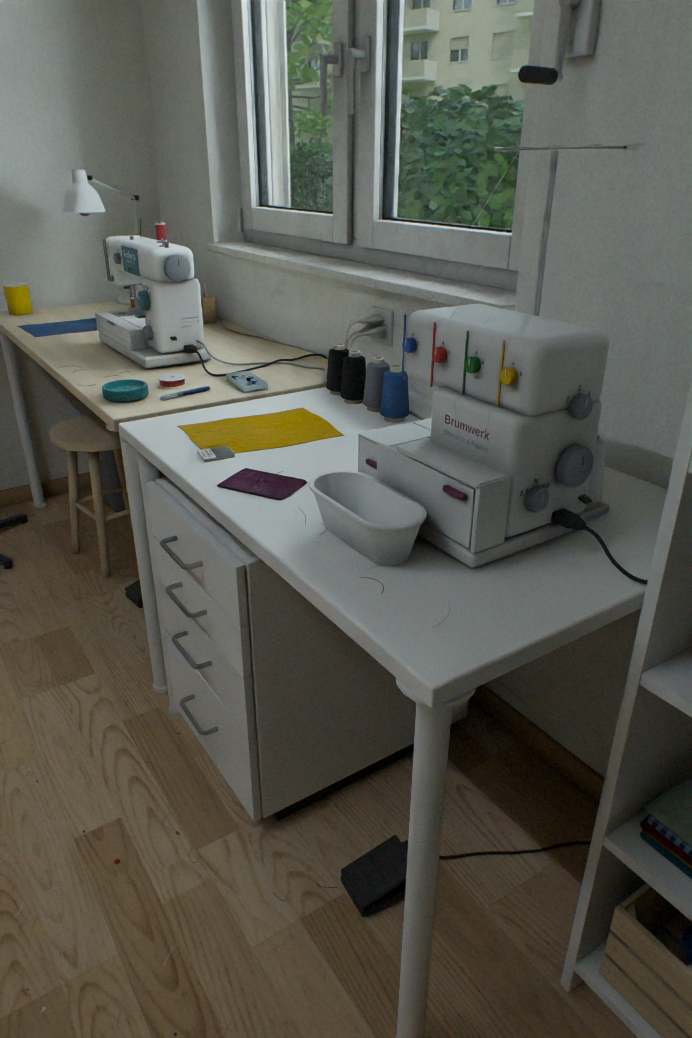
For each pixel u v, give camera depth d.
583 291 1.278
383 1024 1.146
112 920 1.300
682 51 1.041
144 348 1.921
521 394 0.893
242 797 1.455
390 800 1.549
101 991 1.188
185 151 2.471
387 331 1.761
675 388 1.176
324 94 1.819
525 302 1.393
